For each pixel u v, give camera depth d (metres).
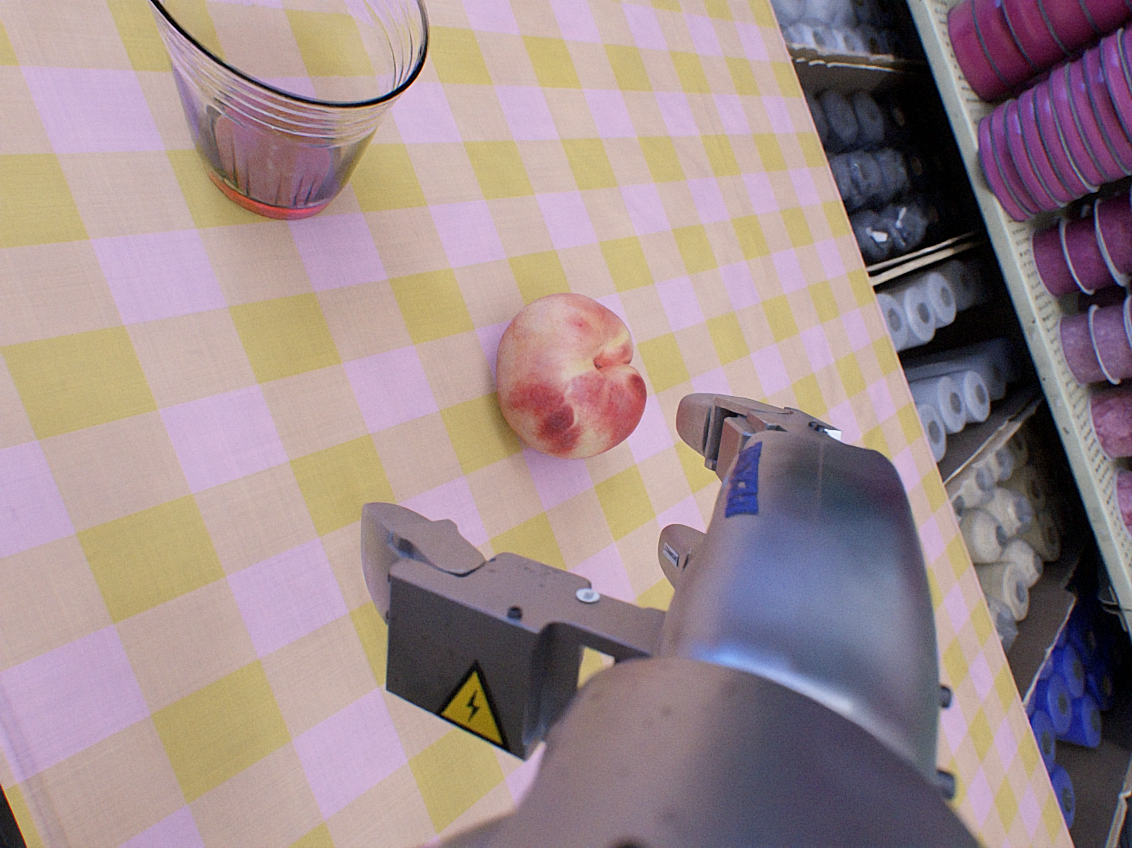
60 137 0.239
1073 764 0.949
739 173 0.511
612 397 0.281
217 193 0.269
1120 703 1.029
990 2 0.784
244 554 0.248
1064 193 0.778
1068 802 0.855
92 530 0.222
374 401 0.292
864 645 0.070
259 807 0.235
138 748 0.218
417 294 0.316
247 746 0.236
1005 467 0.987
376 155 0.318
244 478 0.253
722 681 0.057
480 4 0.380
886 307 0.785
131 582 0.225
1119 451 0.861
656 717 0.053
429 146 0.338
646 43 0.471
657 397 0.404
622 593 0.356
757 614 0.074
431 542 0.118
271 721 0.242
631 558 0.365
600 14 0.445
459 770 0.282
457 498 0.307
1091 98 0.702
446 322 0.323
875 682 0.066
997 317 1.059
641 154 0.442
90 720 0.212
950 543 0.602
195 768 0.226
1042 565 1.007
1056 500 1.032
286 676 0.249
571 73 0.416
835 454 0.111
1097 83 0.697
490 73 0.374
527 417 0.282
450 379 0.318
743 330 0.472
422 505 0.296
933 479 0.607
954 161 1.042
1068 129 0.725
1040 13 0.743
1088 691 1.000
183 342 0.250
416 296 0.315
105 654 0.217
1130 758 0.924
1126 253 0.778
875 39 0.957
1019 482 0.969
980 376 0.944
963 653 0.575
